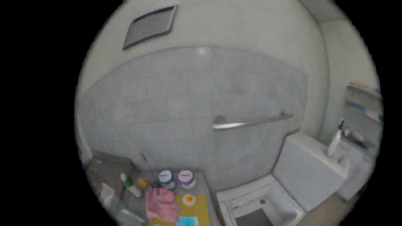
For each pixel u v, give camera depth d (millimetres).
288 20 329
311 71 560
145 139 307
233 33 302
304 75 518
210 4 199
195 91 334
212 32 276
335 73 648
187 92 325
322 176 244
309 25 394
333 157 252
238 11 253
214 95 363
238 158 518
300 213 232
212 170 487
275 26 332
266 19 302
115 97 184
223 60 328
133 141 280
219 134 425
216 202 678
